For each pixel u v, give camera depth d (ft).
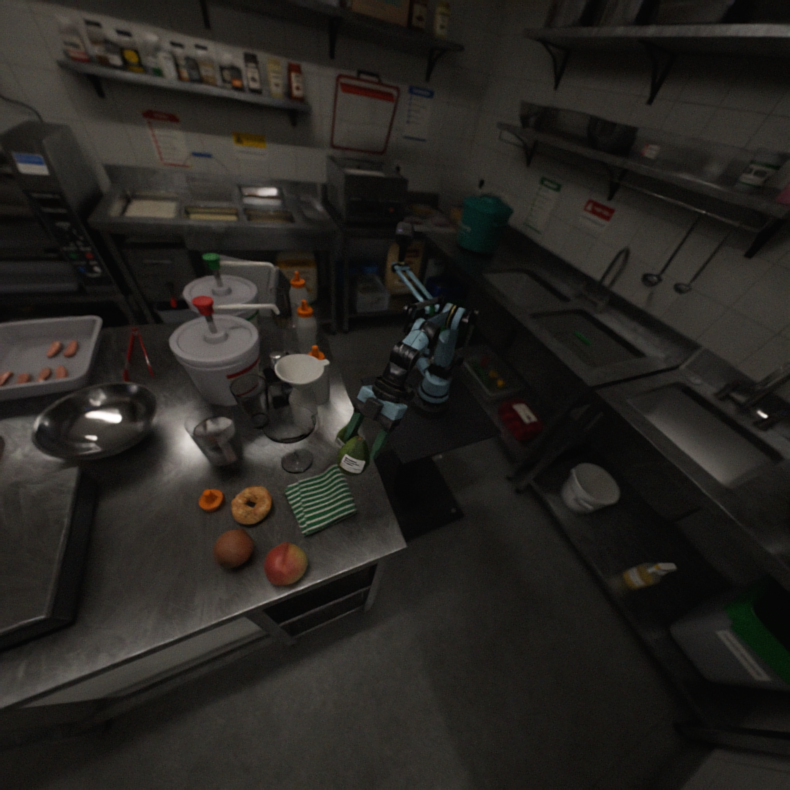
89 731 3.102
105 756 3.259
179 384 3.130
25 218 5.201
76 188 5.365
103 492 2.313
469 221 6.689
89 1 4.997
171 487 2.418
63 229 5.289
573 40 5.044
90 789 3.106
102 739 3.331
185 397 3.031
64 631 1.770
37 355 3.084
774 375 3.416
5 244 5.445
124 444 2.364
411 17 6.087
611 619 4.958
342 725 3.686
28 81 5.305
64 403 2.497
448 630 4.506
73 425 2.535
